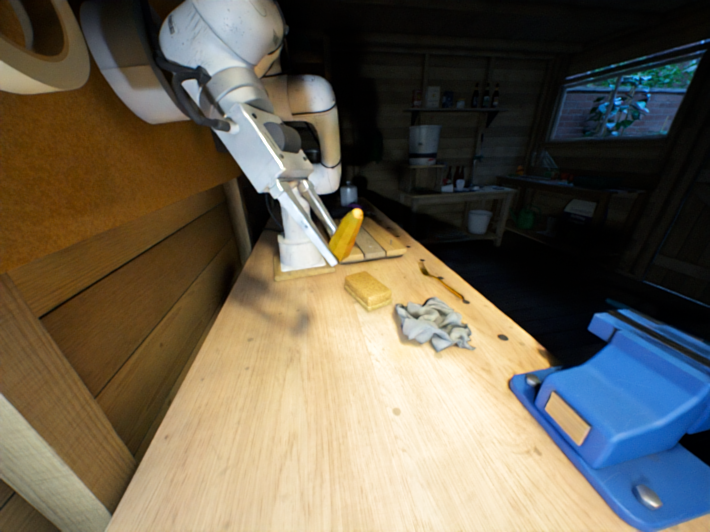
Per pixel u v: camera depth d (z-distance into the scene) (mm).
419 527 235
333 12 1901
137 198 308
